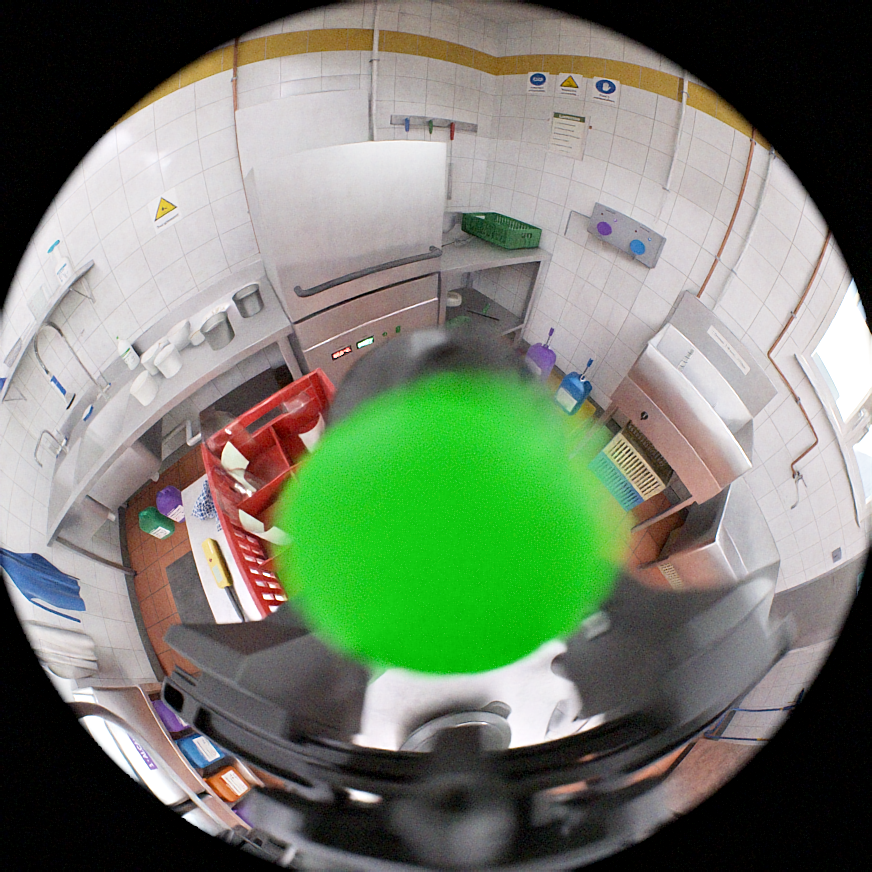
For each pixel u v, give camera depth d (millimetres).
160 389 679
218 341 741
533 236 1249
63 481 458
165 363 652
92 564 552
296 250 630
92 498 538
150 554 1052
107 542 802
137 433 596
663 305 945
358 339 1074
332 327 950
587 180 808
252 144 446
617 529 1337
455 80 494
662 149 330
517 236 1194
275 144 516
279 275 660
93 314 422
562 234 1196
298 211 529
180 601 951
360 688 57
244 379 1501
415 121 732
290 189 454
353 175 519
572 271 1316
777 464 567
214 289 946
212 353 763
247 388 1289
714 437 670
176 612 907
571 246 1206
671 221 609
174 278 735
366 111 561
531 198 1166
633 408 1005
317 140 610
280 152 569
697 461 780
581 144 633
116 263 390
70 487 521
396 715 308
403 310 1098
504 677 353
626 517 1373
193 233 645
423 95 575
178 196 428
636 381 931
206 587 391
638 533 1316
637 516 1374
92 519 529
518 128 790
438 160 588
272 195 437
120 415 753
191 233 636
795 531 414
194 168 369
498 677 354
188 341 807
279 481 461
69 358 380
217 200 602
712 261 551
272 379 1322
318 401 569
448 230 1357
